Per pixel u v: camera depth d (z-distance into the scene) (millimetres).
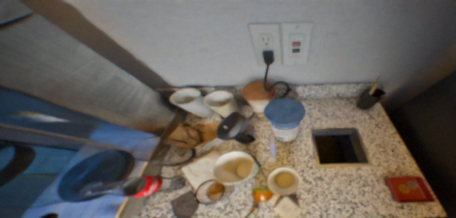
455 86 307
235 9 254
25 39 180
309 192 334
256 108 388
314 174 359
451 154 322
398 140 413
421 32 307
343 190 336
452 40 329
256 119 464
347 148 734
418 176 333
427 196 319
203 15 261
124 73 290
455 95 308
